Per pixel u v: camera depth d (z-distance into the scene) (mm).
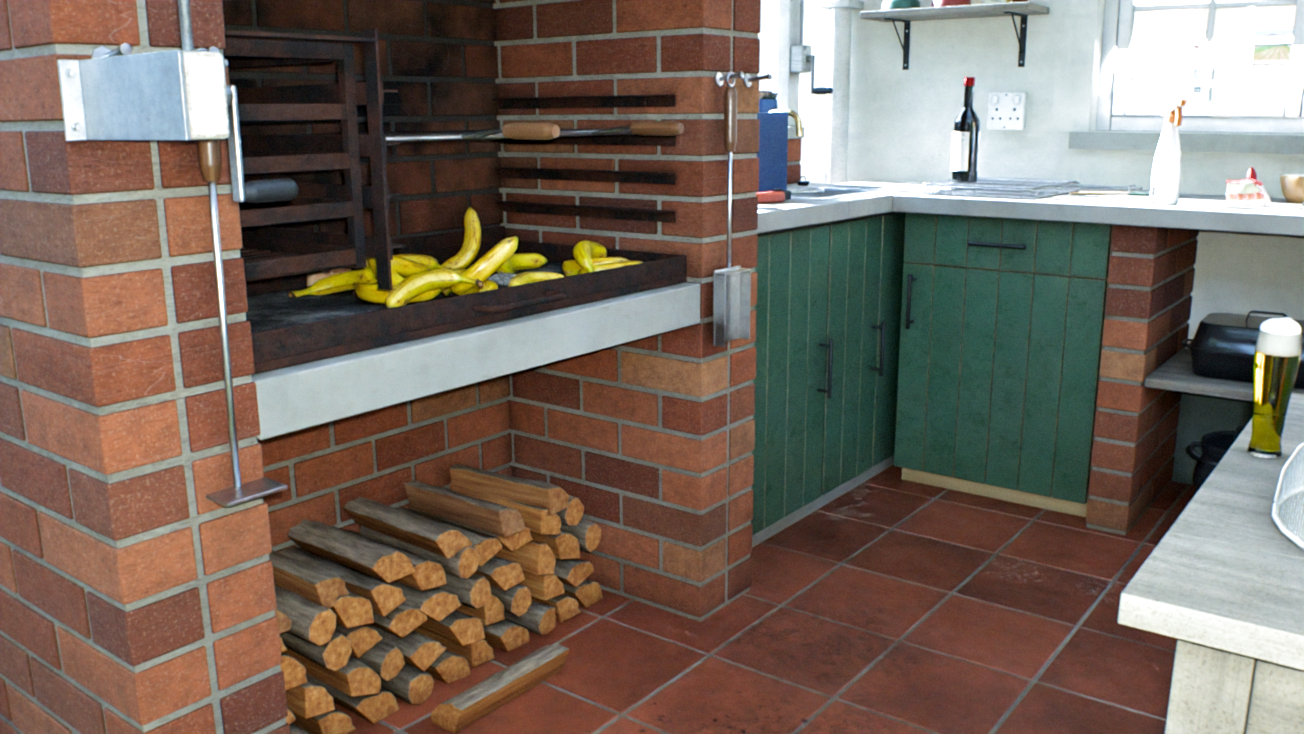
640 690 2165
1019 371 3045
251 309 1906
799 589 2624
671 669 2247
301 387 1517
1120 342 2846
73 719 1526
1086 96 3305
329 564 2092
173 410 1363
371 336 1642
